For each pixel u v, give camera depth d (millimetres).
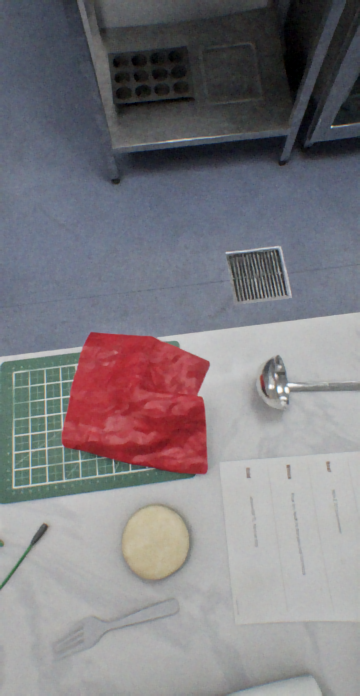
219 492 578
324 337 648
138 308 1630
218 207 1773
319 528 563
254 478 583
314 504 572
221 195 1792
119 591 541
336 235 1729
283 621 531
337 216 1757
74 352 642
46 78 1994
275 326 654
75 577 546
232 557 552
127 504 573
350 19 1336
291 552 554
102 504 574
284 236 1728
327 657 523
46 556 554
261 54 1743
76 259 1697
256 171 1830
